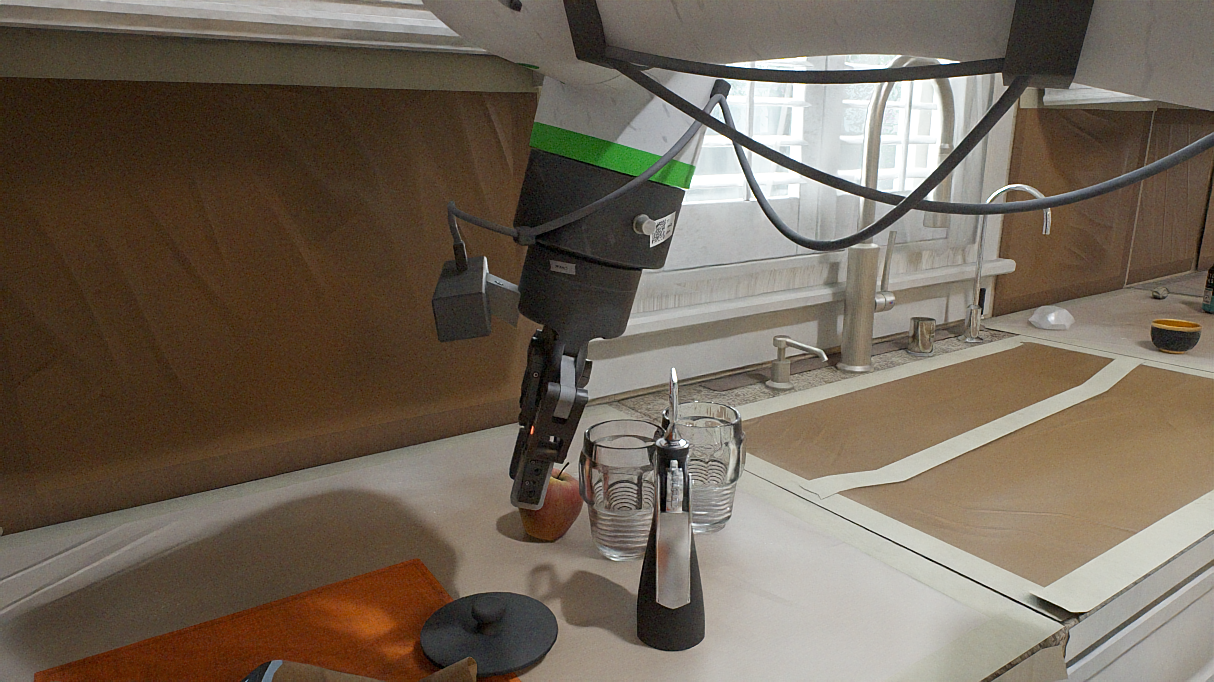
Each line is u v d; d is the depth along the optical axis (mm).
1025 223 1598
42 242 702
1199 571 758
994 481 880
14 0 411
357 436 905
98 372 749
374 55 827
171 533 734
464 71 885
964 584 635
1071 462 927
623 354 1087
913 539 707
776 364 1143
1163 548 687
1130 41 225
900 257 1370
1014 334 1463
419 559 681
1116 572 649
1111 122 1703
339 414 888
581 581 646
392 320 891
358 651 557
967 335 1410
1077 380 1236
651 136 431
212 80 750
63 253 712
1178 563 677
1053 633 570
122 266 741
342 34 508
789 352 1275
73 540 722
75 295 725
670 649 554
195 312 785
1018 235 1593
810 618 592
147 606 617
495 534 725
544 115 450
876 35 270
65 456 749
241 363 817
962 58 269
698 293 1132
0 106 667
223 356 808
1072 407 1120
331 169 823
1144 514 752
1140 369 1235
